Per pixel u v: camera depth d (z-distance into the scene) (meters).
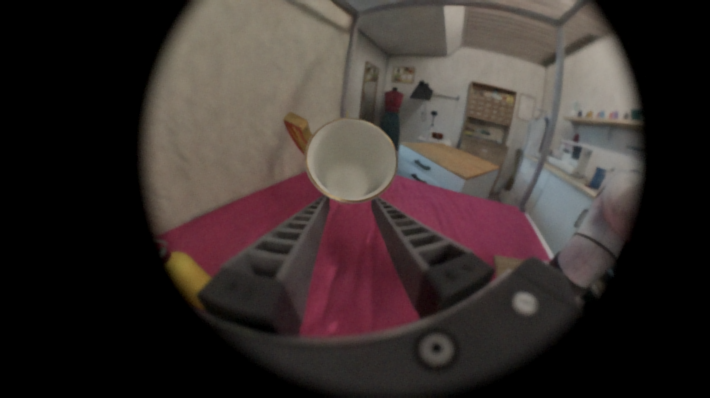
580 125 0.768
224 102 0.273
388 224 0.077
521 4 0.595
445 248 0.051
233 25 0.192
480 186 0.907
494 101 1.782
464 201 0.635
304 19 0.421
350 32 0.712
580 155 0.580
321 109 0.738
